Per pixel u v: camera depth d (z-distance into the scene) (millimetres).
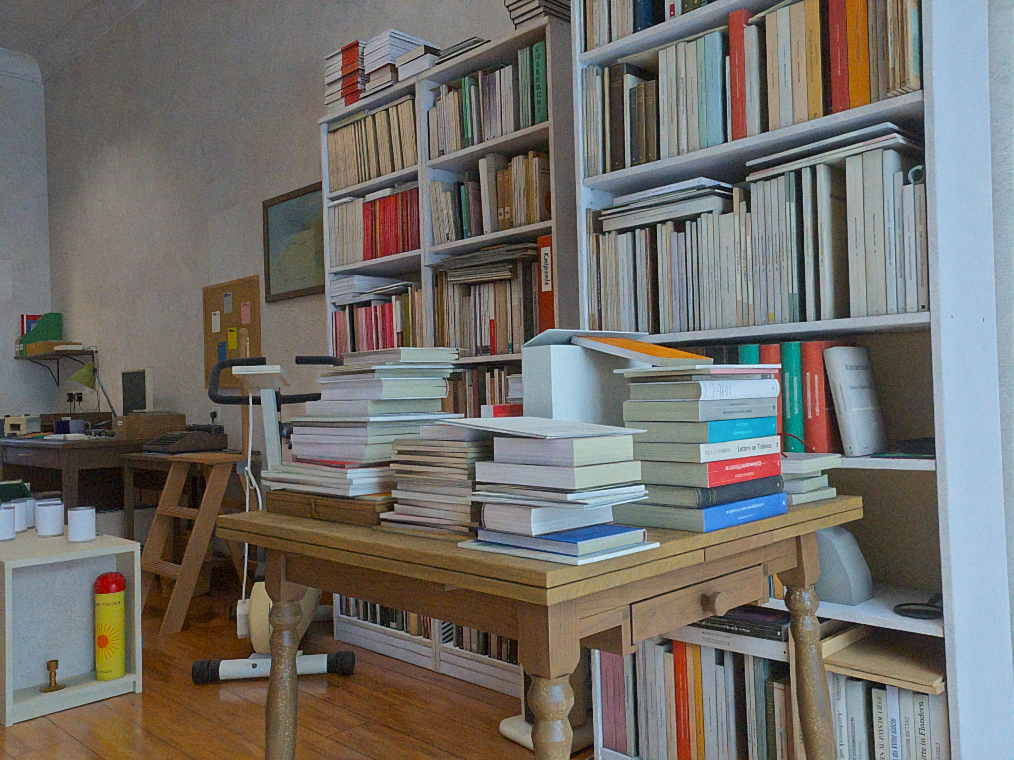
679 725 1885
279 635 1491
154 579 4638
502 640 2716
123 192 5569
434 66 2920
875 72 1572
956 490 1509
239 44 4470
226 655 3211
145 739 2449
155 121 5209
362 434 1385
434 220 2930
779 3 1704
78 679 2819
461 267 2809
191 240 4895
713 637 1801
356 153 3268
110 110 5695
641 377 1294
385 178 3111
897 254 1548
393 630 3112
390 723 2491
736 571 1350
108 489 5457
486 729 2424
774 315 1715
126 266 5552
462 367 3033
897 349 1806
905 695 1547
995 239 1707
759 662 1745
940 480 1490
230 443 4595
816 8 1651
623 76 1982
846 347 1655
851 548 1710
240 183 4486
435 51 2943
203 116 4768
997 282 1705
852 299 1605
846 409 1614
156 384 5251
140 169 5376
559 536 1041
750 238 1749
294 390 4136
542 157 2634
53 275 6521
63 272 6369
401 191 3059
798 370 1684
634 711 1985
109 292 5758
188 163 4907
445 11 3324
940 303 1489
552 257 2554
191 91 4866
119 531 4585
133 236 5468
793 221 1684
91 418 5554
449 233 2876
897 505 1809
